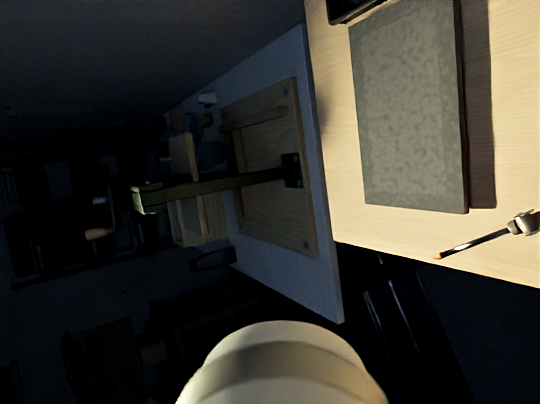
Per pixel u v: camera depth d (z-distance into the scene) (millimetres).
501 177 402
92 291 3118
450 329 1525
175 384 2916
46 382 2973
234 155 1138
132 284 3282
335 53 591
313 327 157
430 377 1439
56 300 2985
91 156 3041
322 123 653
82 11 599
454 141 417
